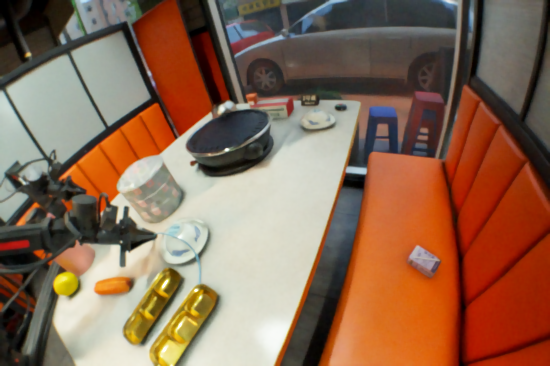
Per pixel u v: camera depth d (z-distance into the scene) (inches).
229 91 58.55
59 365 31.93
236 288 17.42
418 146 73.26
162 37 41.82
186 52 43.43
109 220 14.63
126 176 22.37
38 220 15.65
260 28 211.16
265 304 15.98
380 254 28.75
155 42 43.32
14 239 9.50
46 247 12.03
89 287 19.16
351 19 93.88
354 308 24.35
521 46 12.77
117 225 17.15
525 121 14.53
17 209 25.56
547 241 9.31
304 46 110.89
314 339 36.60
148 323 15.55
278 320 14.85
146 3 43.22
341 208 59.68
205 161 28.20
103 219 14.86
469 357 15.03
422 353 17.99
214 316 15.75
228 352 13.43
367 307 23.92
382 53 97.54
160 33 41.10
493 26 17.34
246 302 16.34
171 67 47.61
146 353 13.54
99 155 42.24
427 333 19.45
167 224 24.86
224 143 28.05
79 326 15.32
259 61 128.43
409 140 58.50
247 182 27.78
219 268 19.18
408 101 103.01
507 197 15.75
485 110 21.44
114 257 22.20
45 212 17.11
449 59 67.68
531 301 9.10
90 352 13.24
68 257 18.84
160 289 18.16
